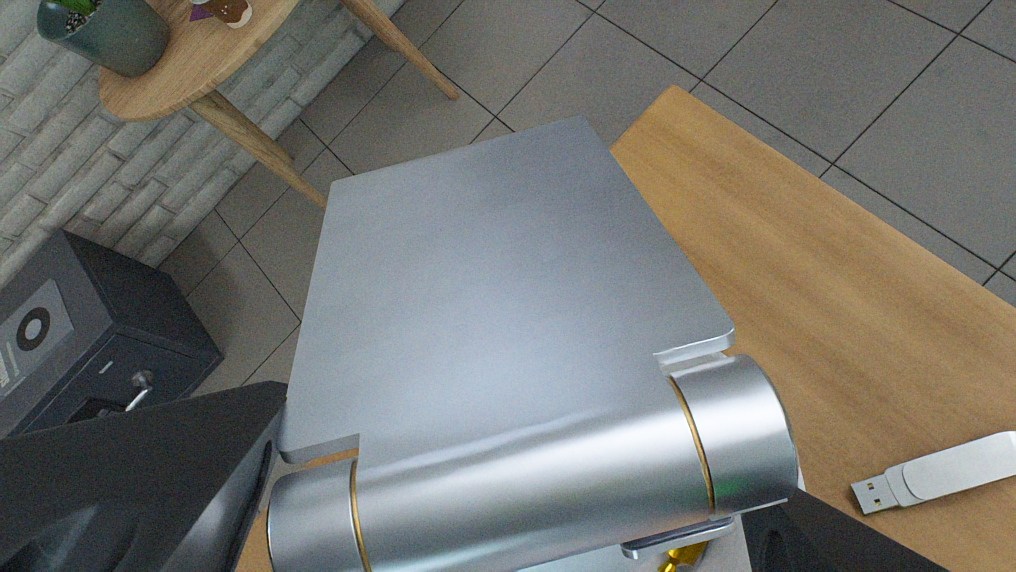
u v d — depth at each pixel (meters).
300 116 1.871
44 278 1.571
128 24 1.248
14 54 1.395
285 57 1.747
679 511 0.087
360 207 0.160
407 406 0.098
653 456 0.085
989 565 0.280
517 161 0.161
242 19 1.259
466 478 0.087
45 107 1.486
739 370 0.090
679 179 0.378
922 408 0.305
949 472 0.287
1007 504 0.284
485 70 1.692
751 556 0.110
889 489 0.294
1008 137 1.228
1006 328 0.302
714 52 1.485
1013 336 0.301
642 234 0.122
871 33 1.374
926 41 1.331
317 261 0.142
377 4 1.813
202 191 1.835
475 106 1.670
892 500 0.293
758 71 1.436
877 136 1.310
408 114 1.738
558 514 0.085
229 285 1.779
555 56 1.631
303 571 0.085
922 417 0.304
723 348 0.096
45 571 0.063
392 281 0.128
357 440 0.096
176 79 1.291
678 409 0.087
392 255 0.137
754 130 1.401
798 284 0.339
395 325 0.116
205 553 0.077
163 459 0.081
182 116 1.679
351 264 0.137
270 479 1.560
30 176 1.552
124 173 1.677
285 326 1.675
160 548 0.065
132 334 1.501
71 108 1.518
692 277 0.108
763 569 0.107
